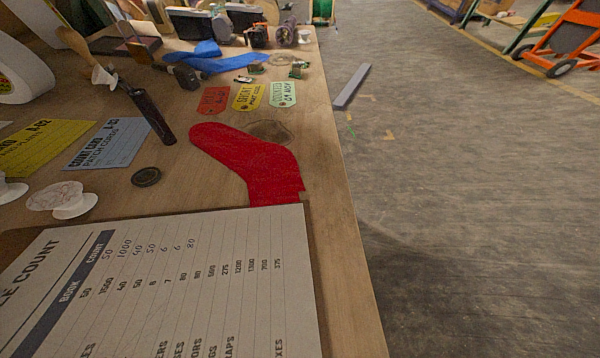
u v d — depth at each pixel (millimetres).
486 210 1272
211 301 193
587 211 1277
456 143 1659
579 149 1593
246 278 205
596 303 999
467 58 2649
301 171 301
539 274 1056
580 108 1900
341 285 204
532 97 2042
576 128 1739
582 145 1618
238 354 170
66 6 655
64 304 197
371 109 1977
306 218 248
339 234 238
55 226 246
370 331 182
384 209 1274
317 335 177
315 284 202
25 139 339
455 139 1689
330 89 2227
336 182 287
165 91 447
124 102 416
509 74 2343
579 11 2153
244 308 189
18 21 634
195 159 317
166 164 310
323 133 357
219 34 617
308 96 436
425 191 1361
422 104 2025
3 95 387
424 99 2081
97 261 218
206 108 405
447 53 2769
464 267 1063
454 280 1024
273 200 263
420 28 3413
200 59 511
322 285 204
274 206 257
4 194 273
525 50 2452
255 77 491
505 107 1957
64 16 654
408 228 1193
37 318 192
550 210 1277
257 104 414
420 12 3946
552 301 991
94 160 313
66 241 233
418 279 1023
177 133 357
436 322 920
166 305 192
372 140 1688
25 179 292
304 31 622
